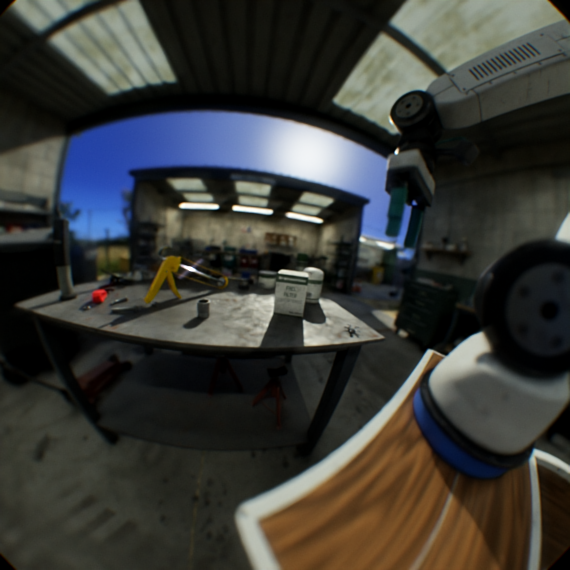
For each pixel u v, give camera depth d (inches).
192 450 19.48
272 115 50.14
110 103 25.55
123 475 9.52
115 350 38.19
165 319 12.63
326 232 238.04
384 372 48.22
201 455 19.04
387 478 2.77
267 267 261.83
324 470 3.51
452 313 56.99
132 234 113.98
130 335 9.01
